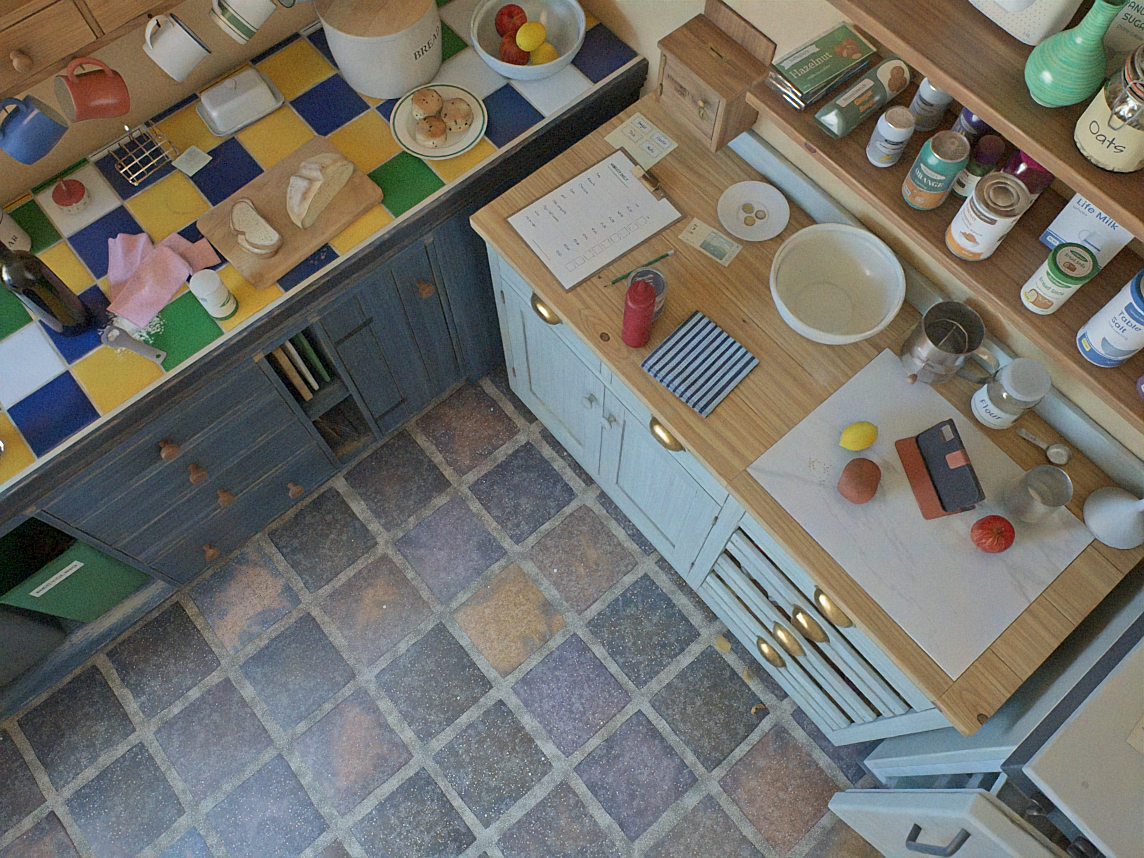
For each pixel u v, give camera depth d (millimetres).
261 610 2432
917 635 1525
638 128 1947
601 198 1874
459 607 2430
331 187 1817
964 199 1352
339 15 1799
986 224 1234
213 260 1801
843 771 2260
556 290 1795
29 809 2245
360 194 1841
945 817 1443
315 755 2288
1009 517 1604
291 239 1800
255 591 2452
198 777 2270
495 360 2668
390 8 1799
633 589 2444
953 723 1492
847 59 1414
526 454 2599
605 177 1894
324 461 2403
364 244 1817
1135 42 1020
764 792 2243
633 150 1926
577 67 1993
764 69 1681
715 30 1719
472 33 1899
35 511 1731
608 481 2436
